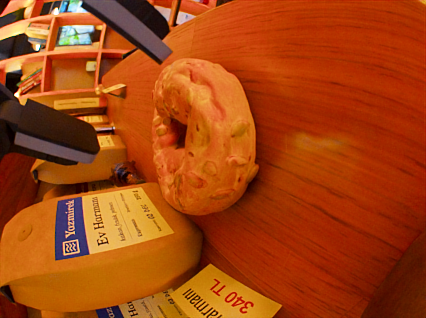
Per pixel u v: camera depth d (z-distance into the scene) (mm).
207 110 72
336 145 57
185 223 139
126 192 166
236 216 104
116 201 148
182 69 81
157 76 177
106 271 89
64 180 258
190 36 123
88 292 84
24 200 265
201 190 80
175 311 136
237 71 91
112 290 96
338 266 55
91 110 606
